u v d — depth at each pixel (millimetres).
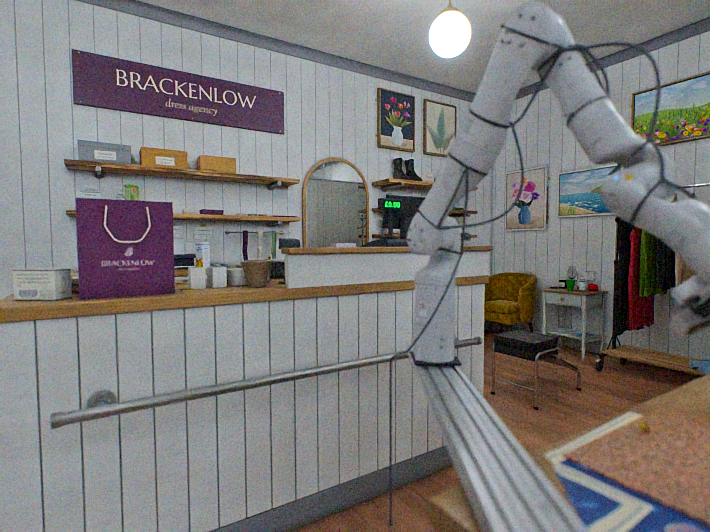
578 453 571
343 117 3797
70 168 2670
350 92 3826
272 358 1445
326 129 3708
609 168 3732
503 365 3529
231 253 3299
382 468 1730
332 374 1578
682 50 3261
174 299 1252
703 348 3200
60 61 2663
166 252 1304
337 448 1603
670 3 2885
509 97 709
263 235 3435
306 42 3426
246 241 3215
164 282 1304
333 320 1571
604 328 3841
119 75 2821
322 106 3678
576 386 3009
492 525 388
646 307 3342
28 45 2574
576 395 2833
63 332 1120
